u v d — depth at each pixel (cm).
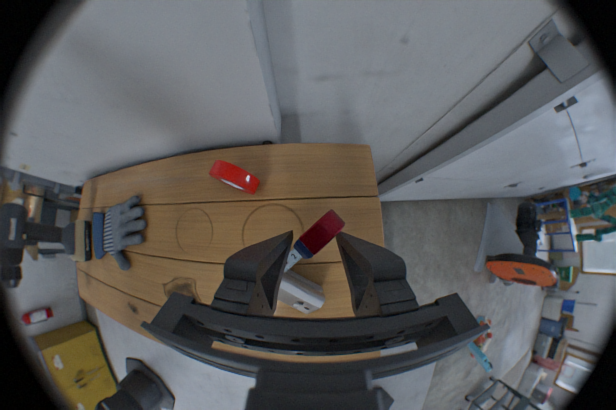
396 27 10.8
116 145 15.4
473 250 112.8
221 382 18.0
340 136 37.9
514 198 132.4
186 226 20.4
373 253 7.9
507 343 83.8
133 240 17.2
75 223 13.4
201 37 6.9
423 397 17.7
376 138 38.4
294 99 24.9
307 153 23.7
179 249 19.6
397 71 17.7
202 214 20.9
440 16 7.4
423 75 17.3
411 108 25.7
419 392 18.3
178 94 11.9
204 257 19.7
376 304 5.7
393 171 63.6
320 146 24.0
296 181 22.7
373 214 22.3
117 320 14.4
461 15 6.0
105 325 15.8
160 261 18.8
